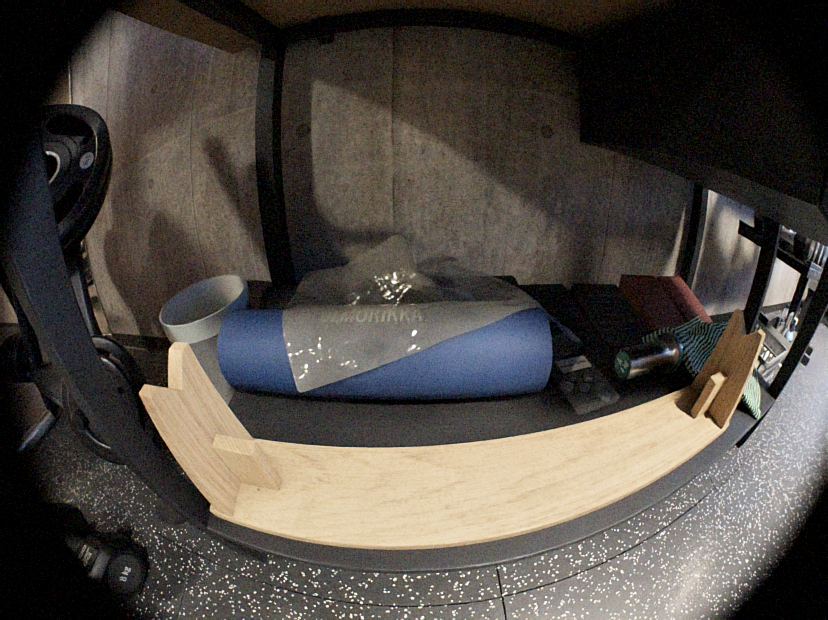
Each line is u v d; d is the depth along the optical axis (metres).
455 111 0.470
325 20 0.308
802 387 0.315
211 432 0.203
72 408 0.127
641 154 0.346
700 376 0.308
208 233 0.533
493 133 0.493
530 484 0.250
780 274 0.721
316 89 0.423
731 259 0.648
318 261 0.593
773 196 0.102
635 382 0.387
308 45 0.367
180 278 0.573
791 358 0.196
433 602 0.235
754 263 0.665
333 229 0.564
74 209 0.133
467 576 0.276
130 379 0.250
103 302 0.561
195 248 0.544
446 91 0.449
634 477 0.226
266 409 0.352
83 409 0.076
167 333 0.368
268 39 0.288
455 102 0.461
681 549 0.191
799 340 0.178
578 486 0.237
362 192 0.534
